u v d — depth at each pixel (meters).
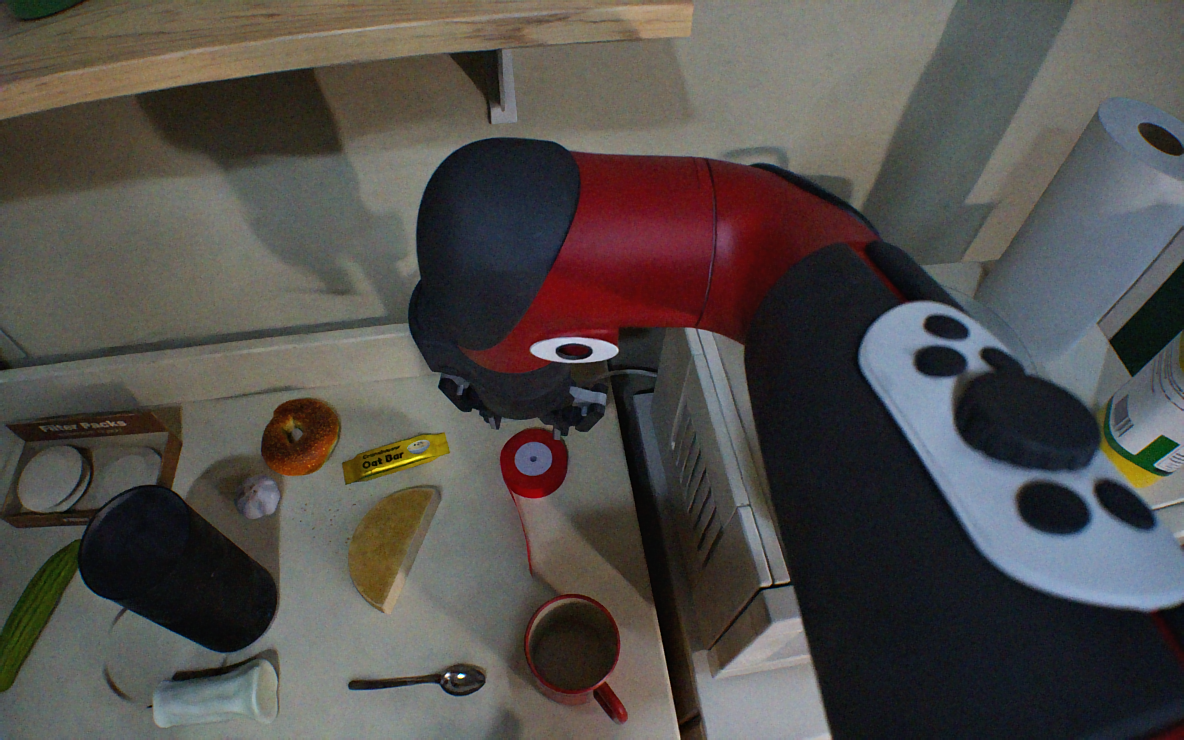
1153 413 0.469
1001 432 0.133
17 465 0.726
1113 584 0.105
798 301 0.219
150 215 0.615
